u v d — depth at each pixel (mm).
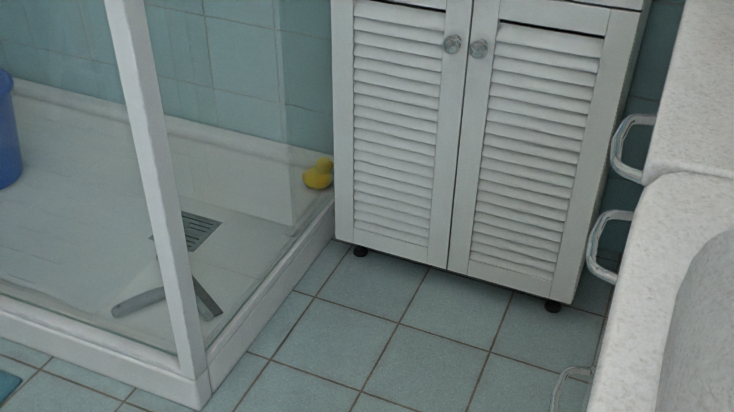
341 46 1405
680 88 635
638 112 1569
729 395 522
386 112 1458
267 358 1492
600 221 870
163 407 1392
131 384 1423
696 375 517
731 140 566
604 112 1269
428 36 1327
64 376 1450
